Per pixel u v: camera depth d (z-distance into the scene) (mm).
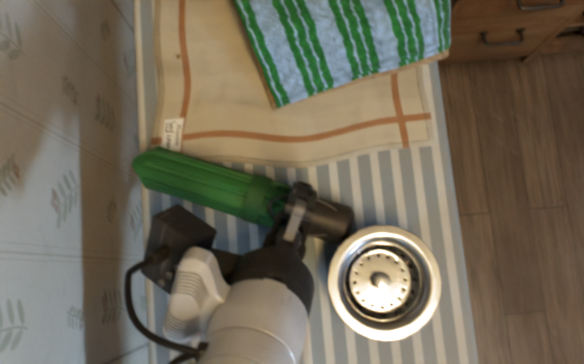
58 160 586
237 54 632
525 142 1499
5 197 472
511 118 1509
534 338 1416
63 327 562
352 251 545
